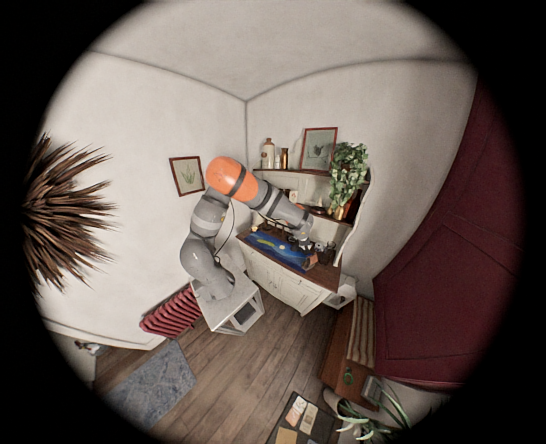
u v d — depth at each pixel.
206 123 0.578
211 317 0.407
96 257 0.205
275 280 0.927
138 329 0.372
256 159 0.981
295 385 0.401
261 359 0.605
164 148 0.434
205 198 0.327
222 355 0.593
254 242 0.919
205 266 0.375
